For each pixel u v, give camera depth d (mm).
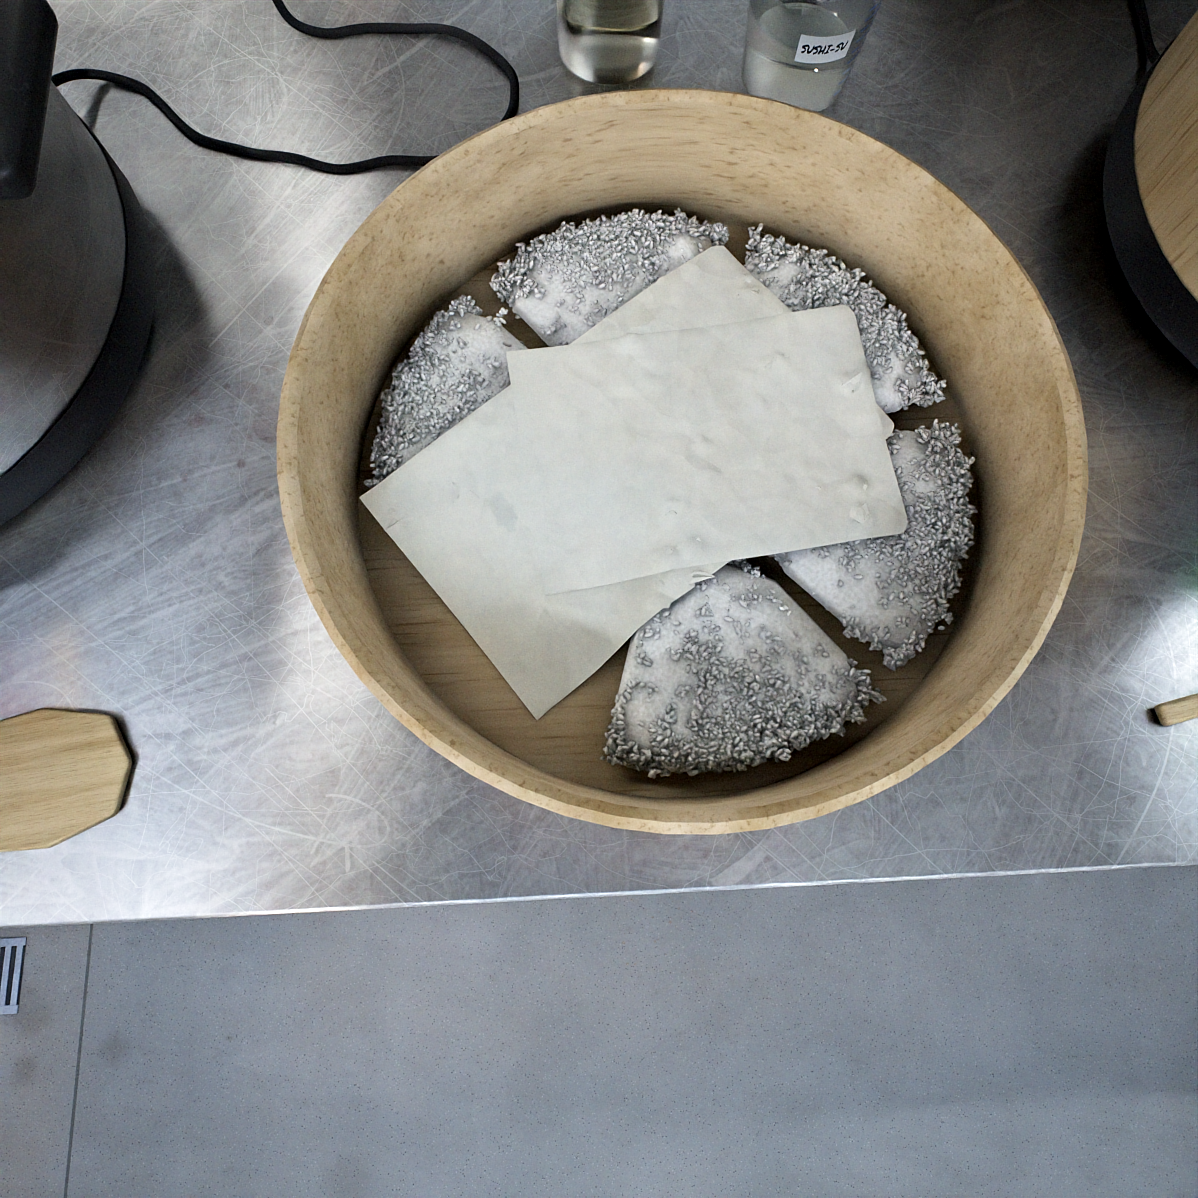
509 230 567
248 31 650
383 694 413
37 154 391
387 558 529
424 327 570
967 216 488
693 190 571
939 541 507
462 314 549
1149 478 563
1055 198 619
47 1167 1239
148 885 491
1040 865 499
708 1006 1303
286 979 1307
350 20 654
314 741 513
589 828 502
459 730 449
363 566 520
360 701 520
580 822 503
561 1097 1269
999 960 1325
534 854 498
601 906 1339
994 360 513
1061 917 1342
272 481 556
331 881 493
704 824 399
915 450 528
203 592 536
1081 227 613
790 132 514
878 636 501
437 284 558
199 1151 1246
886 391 540
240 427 565
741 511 513
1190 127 499
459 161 496
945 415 558
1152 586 544
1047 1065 1287
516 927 1329
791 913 1339
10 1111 1257
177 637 529
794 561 511
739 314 547
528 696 506
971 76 646
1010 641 433
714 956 1322
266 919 1329
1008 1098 1275
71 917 486
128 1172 1238
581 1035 1291
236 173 617
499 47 649
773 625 497
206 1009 1295
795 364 534
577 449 522
